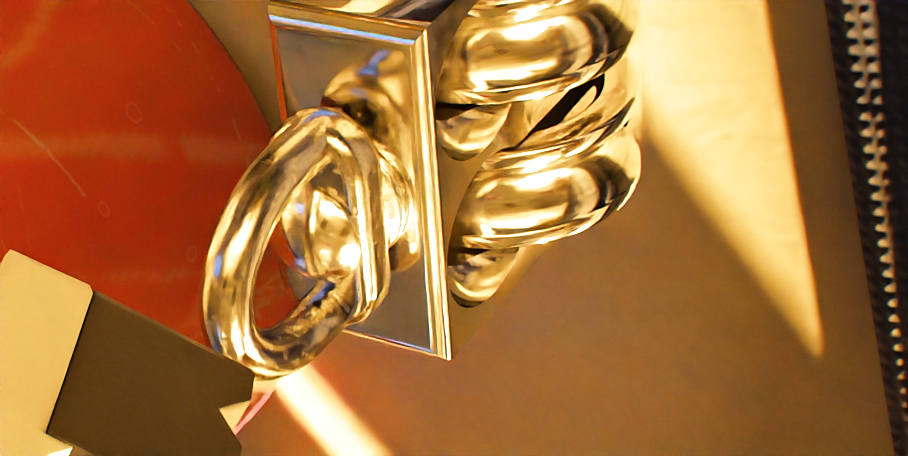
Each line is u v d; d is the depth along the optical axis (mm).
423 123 163
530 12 170
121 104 212
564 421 228
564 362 224
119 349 106
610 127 180
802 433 211
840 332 202
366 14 162
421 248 170
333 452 252
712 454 219
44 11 213
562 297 219
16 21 210
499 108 175
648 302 213
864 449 208
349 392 245
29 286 107
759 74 192
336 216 163
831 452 210
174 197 214
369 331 178
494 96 174
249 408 239
